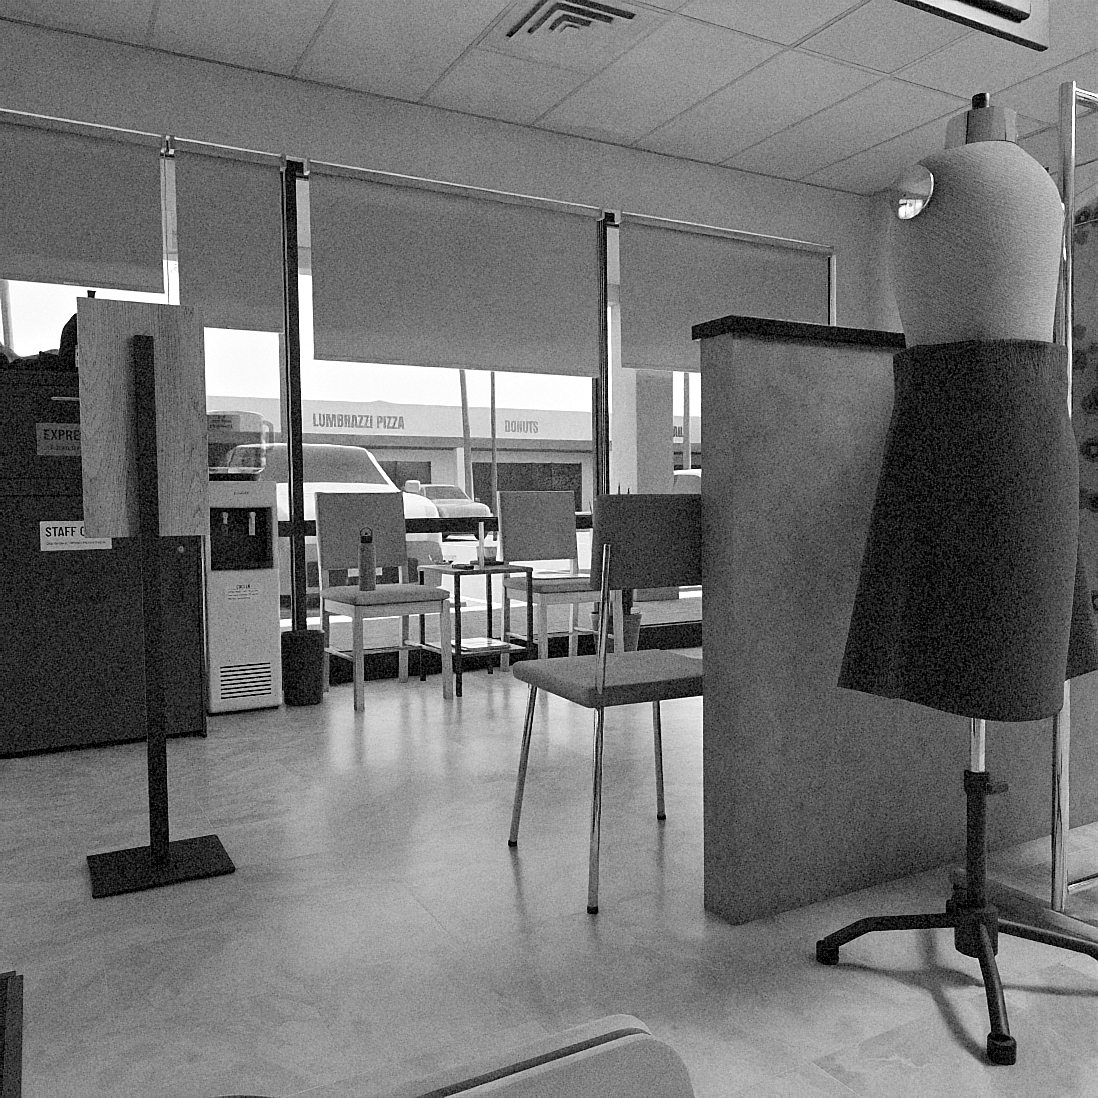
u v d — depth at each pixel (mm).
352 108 4425
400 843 2355
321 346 4383
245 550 3977
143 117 3995
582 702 1959
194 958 1764
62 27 3808
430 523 4699
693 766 3012
